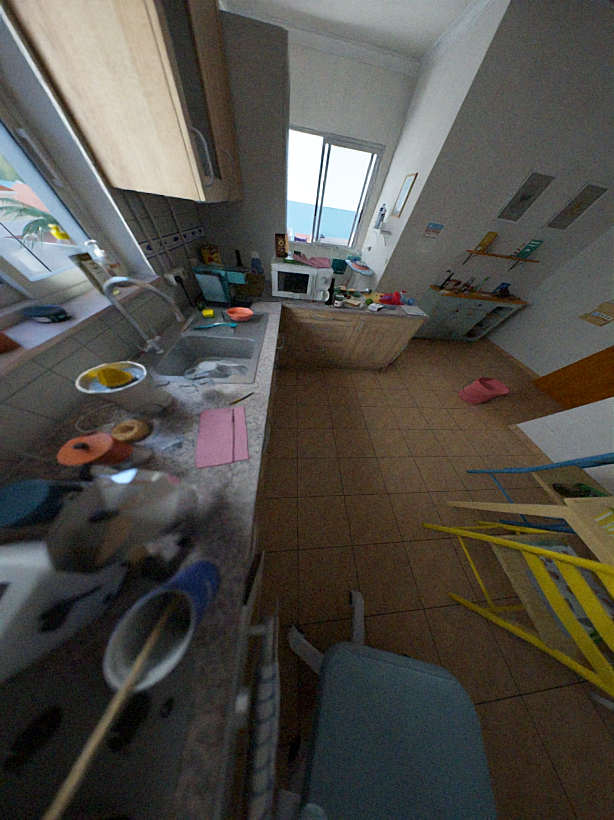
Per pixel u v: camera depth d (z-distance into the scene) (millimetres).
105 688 274
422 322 1575
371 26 1531
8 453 444
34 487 339
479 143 1509
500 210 1876
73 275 653
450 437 1717
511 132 1466
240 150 1039
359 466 1420
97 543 215
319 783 438
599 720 774
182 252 1103
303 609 890
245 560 391
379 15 1436
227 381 742
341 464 1415
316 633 845
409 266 2335
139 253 815
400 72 1833
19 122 506
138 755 245
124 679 220
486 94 1320
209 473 501
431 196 1776
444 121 1504
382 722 492
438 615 928
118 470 461
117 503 240
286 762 644
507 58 1210
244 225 1331
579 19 1115
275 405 1739
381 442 1592
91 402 609
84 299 654
